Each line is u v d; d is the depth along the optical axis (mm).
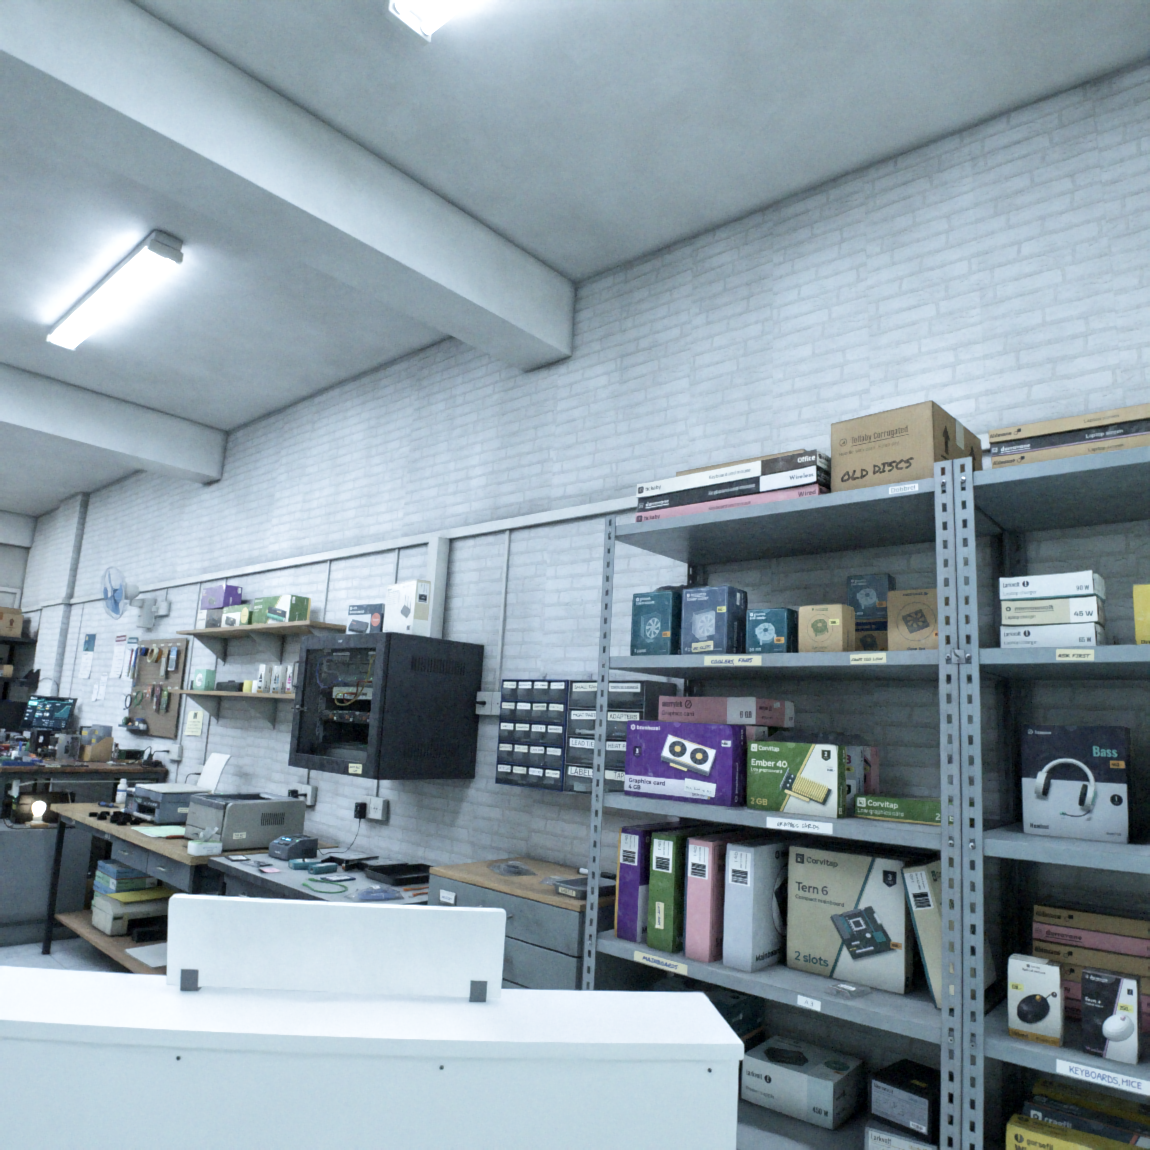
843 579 2184
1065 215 1947
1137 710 1690
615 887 2218
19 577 7531
